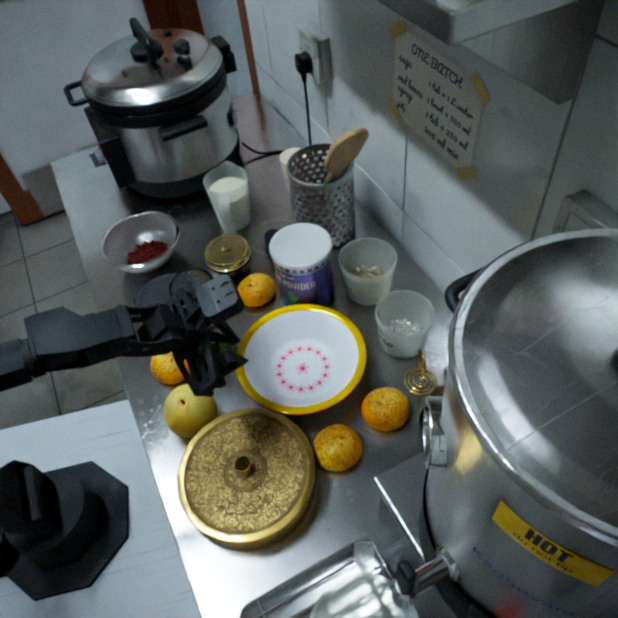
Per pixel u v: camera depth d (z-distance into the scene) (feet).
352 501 2.663
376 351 3.194
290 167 3.549
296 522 2.561
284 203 4.098
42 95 7.353
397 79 2.925
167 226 3.852
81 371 6.638
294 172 3.626
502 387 1.113
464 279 1.571
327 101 3.872
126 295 3.666
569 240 1.367
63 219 8.497
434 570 1.631
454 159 2.752
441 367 3.084
